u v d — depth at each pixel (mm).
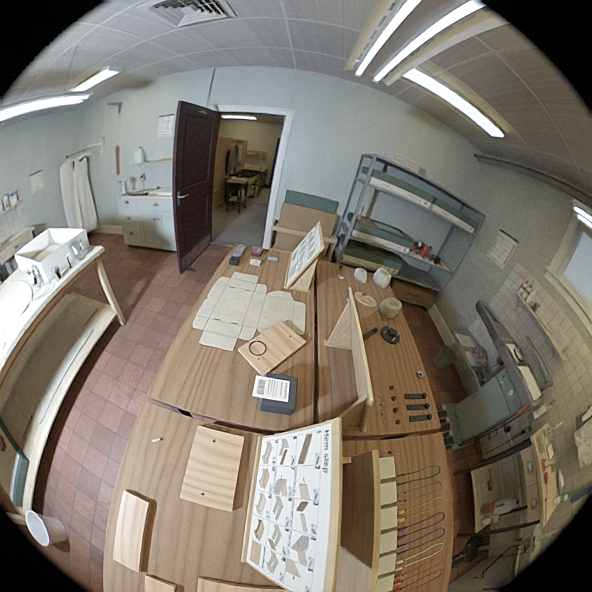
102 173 2058
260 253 1342
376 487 310
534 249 1027
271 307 1012
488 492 619
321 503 251
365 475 363
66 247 807
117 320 1613
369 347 939
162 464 398
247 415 601
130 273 2167
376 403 713
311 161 2159
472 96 584
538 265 986
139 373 1320
